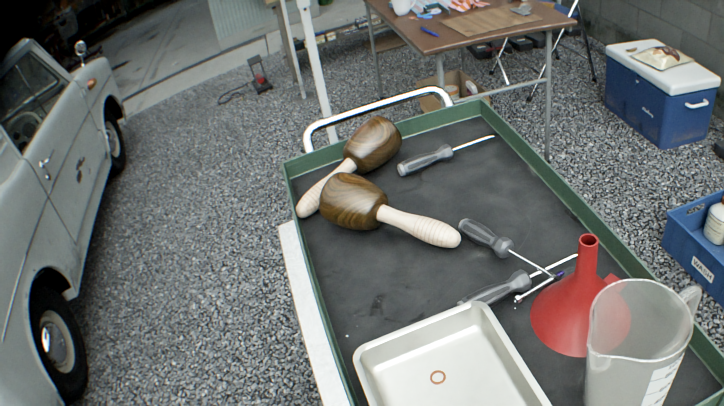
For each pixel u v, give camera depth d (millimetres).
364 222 770
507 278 745
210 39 4067
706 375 637
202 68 3504
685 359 653
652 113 2315
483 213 837
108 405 1464
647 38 2852
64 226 1515
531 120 2570
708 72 2232
